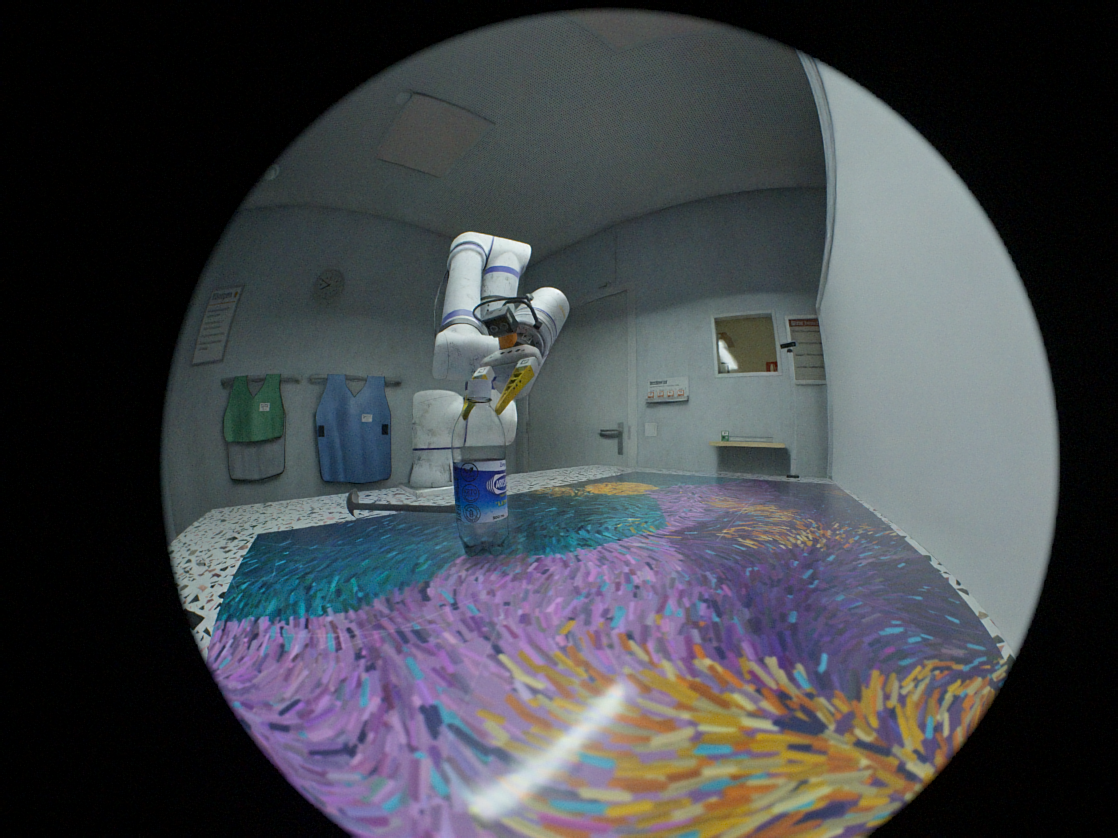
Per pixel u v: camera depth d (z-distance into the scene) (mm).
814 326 1135
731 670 136
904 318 243
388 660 115
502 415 837
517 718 101
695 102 495
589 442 2052
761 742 75
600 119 698
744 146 752
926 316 172
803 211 986
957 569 117
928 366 203
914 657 73
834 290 635
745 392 1418
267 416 689
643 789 61
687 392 1606
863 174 135
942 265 85
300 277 687
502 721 97
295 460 943
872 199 163
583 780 66
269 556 156
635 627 195
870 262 300
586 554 346
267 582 113
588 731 98
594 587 261
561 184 1270
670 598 237
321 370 1045
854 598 176
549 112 609
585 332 2013
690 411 1612
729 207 1265
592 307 1962
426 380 1751
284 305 655
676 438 1674
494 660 146
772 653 143
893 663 82
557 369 2193
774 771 54
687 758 76
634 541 394
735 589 241
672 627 192
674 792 57
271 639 60
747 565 292
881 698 63
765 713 94
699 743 85
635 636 183
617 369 1878
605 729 99
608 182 1272
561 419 2195
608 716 109
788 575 252
